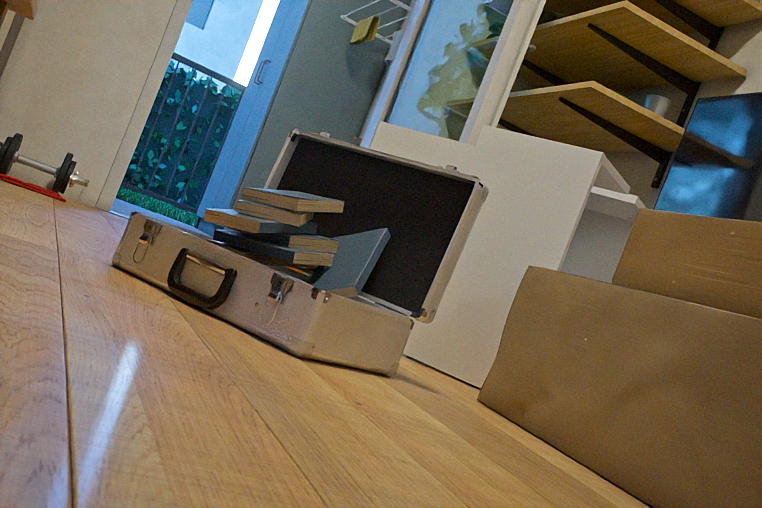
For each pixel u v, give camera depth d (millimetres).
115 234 2129
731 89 2879
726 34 3008
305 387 909
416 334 1779
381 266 1424
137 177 9102
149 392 630
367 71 4833
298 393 856
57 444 452
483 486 762
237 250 1363
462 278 1756
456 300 1751
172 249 1304
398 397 1116
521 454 1049
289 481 537
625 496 1058
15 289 856
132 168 9137
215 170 5363
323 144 1597
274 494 500
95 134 3085
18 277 935
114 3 3066
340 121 4802
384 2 4829
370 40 4430
